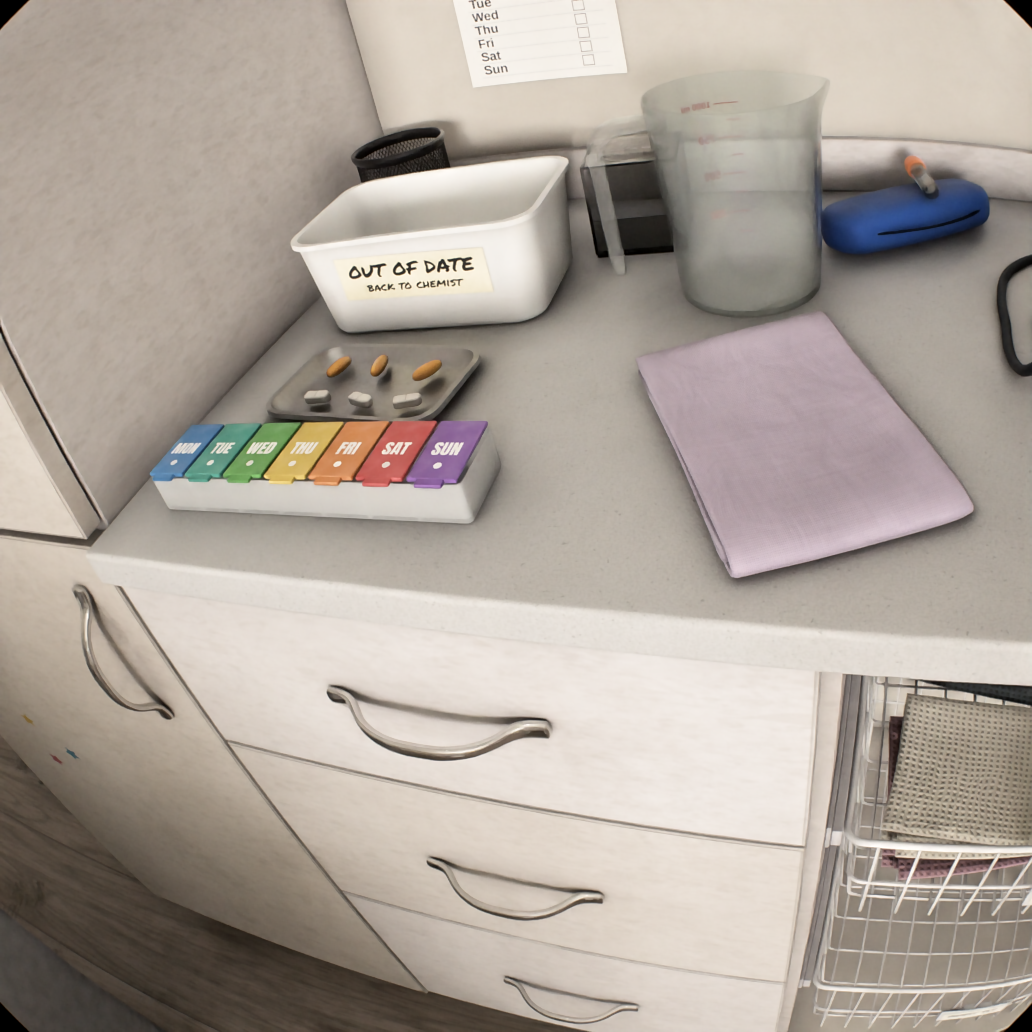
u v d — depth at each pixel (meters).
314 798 0.702
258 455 0.521
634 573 0.424
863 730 0.612
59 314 0.510
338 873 0.816
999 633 0.344
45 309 0.498
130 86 0.532
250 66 0.650
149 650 0.626
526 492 0.490
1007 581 0.363
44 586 0.626
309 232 0.669
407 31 0.765
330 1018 1.124
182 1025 1.132
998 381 0.475
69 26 0.457
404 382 0.613
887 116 0.673
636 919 0.664
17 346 0.480
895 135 0.682
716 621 0.389
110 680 0.696
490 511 0.484
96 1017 0.850
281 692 0.592
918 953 0.899
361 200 0.733
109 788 0.921
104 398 0.555
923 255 0.610
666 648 0.409
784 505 0.418
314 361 0.652
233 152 0.649
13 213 0.459
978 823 0.633
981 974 0.860
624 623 0.407
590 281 0.677
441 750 0.504
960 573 0.375
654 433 0.506
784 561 0.396
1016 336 0.506
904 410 0.473
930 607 0.365
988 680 0.354
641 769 0.508
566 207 0.672
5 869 1.413
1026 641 0.336
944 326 0.531
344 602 0.470
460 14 0.737
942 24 0.588
